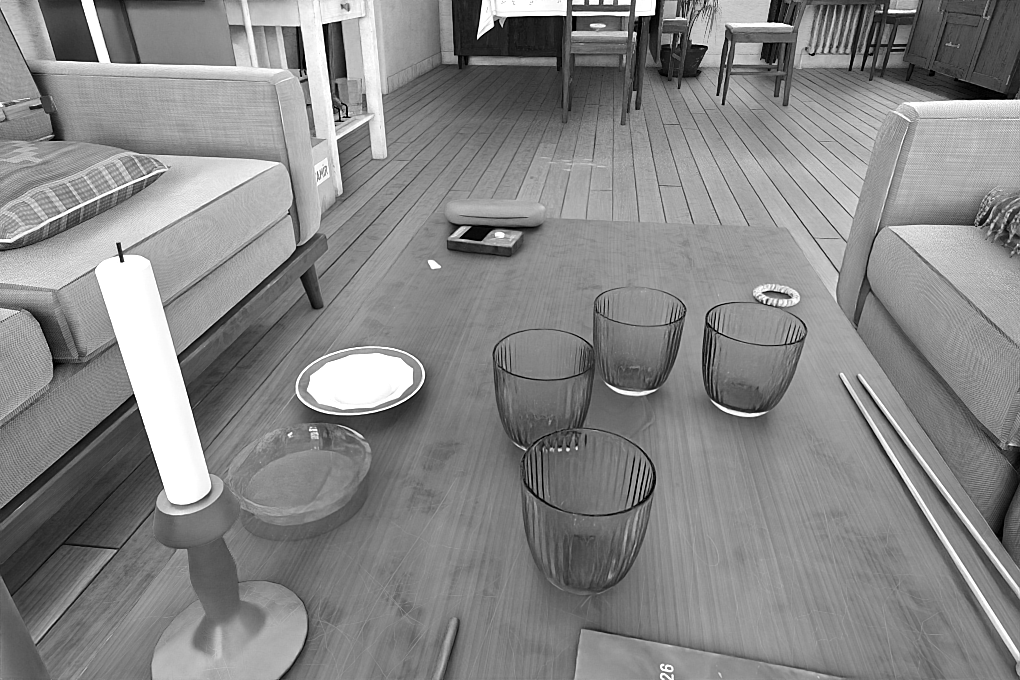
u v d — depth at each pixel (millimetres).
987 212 1151
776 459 564
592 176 3050
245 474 548
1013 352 780
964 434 894
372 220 2522
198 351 1265
